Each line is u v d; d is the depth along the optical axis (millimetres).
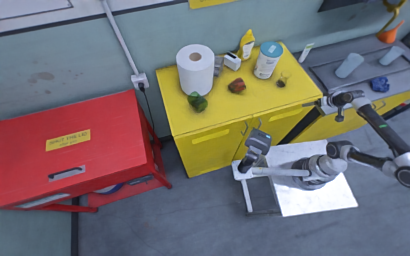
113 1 756
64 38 820
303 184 920
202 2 864
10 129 1038
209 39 1060
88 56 927
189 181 1835
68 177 908
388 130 539
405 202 1725
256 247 1571
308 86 1051
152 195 1777
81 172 918
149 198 1765
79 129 1033
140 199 1761
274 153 1045
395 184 1802
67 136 1013
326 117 1221
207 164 1537
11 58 825
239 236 1610
